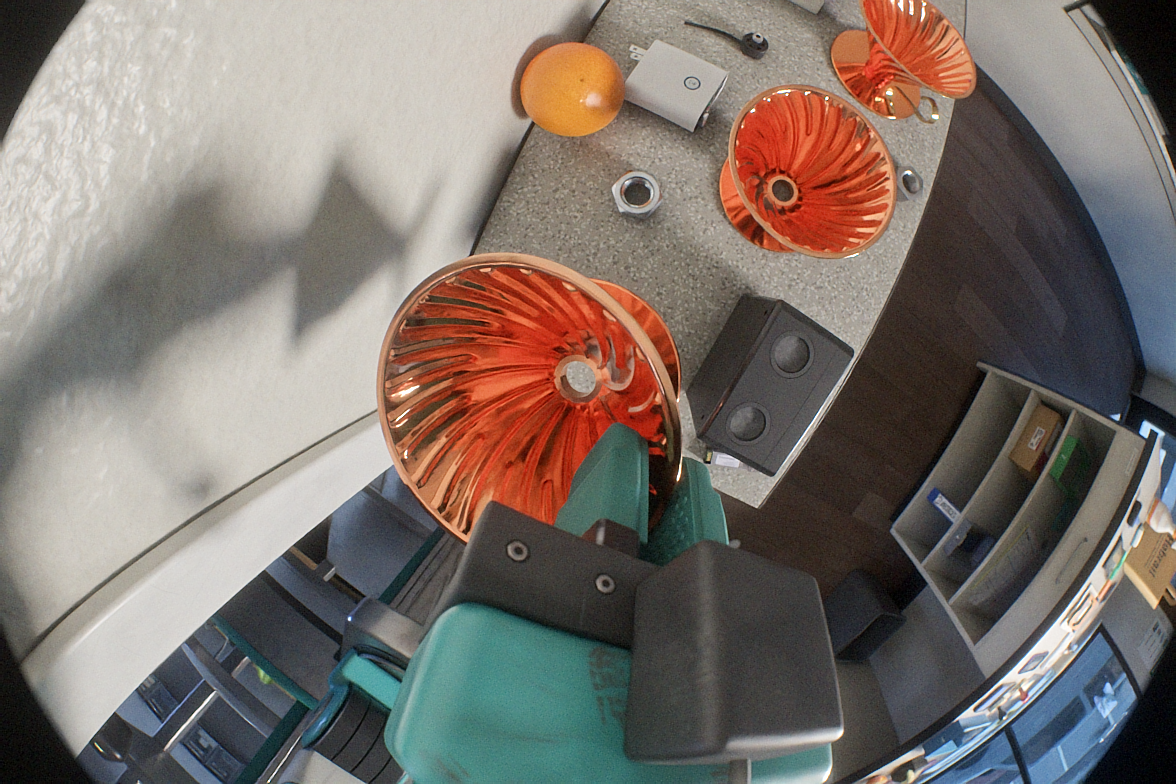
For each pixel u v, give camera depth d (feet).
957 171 2.732
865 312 0.926
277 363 0.541
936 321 3.326
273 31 0.204
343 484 0.857
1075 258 2.355
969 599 2.298
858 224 0.668
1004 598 2.230
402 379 0.476
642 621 0.196
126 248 0.187
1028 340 3.007
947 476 3.453
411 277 0.850
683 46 0.797
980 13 1.068
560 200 0.986
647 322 0.618
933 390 3.539
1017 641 1.295
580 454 0.577
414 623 1.165
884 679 3.502
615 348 0.411
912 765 1.492
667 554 0.348
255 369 0.491
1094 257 2.148
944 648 2.882
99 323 0.179
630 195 0.955
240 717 2.467
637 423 0.462
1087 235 2.110
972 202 2.791
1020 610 1.450
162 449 0.326
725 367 0.810
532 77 0.696
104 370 0.201
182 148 0.200
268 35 0.203
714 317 1.010
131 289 0.214
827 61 0.724
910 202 0.803
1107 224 1.481
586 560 0.231
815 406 0.709
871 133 0.563
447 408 0.536
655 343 0.623
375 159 0.526
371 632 1.049
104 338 0.191
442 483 0.516
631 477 0.343
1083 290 2.423
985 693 1.244
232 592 0.490
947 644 2.876
